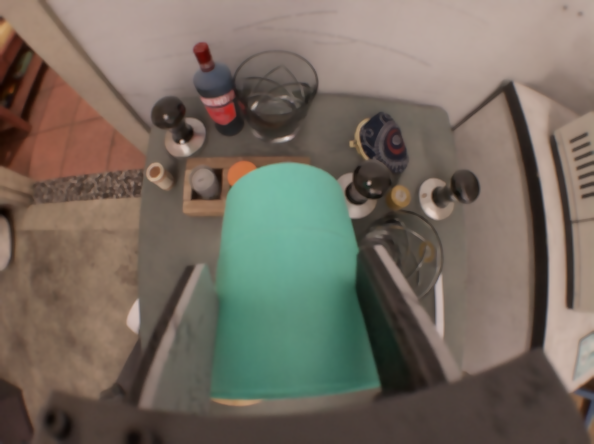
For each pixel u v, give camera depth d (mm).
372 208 341
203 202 309
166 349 56
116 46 233
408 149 368
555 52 193
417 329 56
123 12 185
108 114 364
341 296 95
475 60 267
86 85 274
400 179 362
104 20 186
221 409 309
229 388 80
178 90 355
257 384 76
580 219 217
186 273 87
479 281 389
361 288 91
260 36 264
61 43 181
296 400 318
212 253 331
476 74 295
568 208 238
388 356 64
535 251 265
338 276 99
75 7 150
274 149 352
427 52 273
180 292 78
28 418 753
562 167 241
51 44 175
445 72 306
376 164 266
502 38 212
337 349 82
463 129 417
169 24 222
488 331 353
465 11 191
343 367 79
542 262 252
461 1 179
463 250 359
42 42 164
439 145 374
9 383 770
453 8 192
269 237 104
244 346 84
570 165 225
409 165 365
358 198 313
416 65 303
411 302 65
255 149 350
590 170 193
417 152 369
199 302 82
